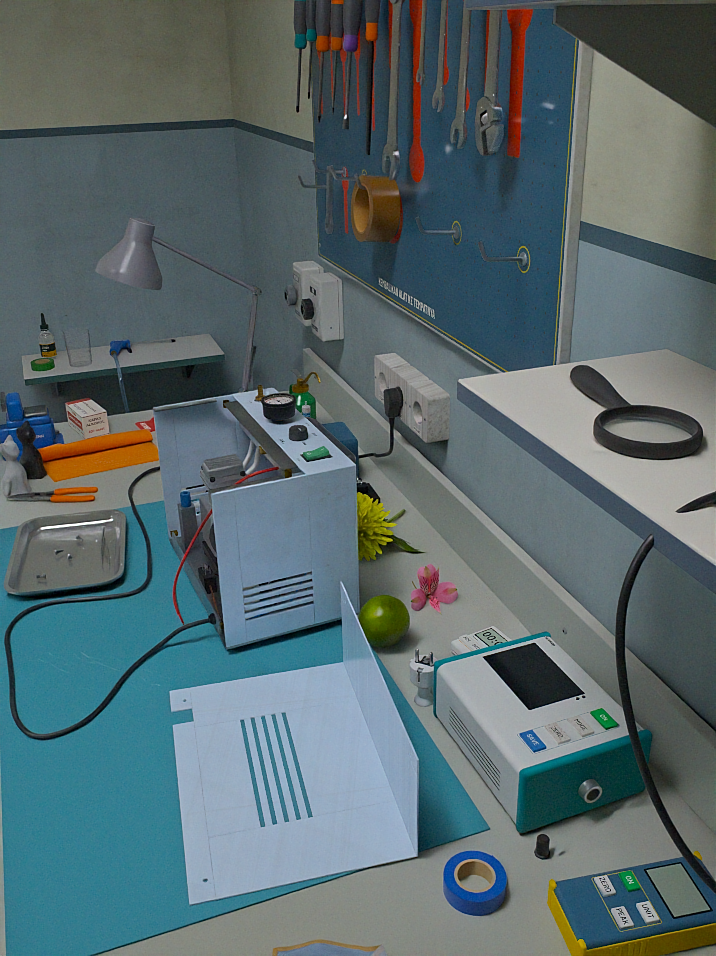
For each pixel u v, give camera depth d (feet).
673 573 3.349
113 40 8.058
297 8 5.709
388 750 3.388
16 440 6.261
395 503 5.564
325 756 3.586
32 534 5.254
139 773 3.533
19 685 4.033
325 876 3.080
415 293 5.054
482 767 3.418
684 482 2.228
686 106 2.536
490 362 4.336
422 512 5.393
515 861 3.133
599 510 3.750
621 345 3.422
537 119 3.612
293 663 4.133
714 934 2.808
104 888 3.057
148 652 4.189
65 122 8.181
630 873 2.929
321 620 4.322
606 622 3.840
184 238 8.921
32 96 8.015
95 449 6.316
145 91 8.302
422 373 5.287
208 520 4.711
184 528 4.913
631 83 3.124
